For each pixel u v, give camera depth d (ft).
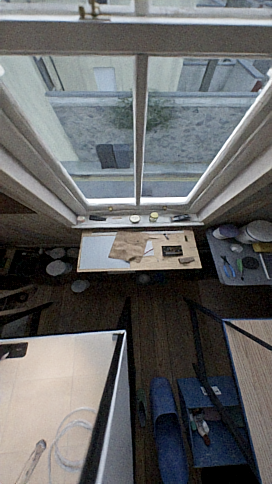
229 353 2.458
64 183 2.078
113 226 3.042
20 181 1.574
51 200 2.156
